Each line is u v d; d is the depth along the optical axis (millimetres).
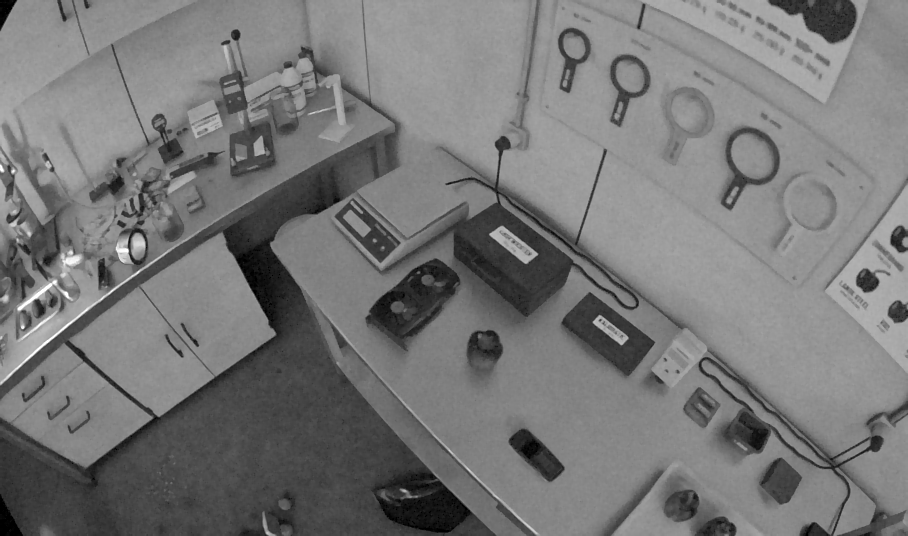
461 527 1541
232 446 1659
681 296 1062
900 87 421
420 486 1608
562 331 1091
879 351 650
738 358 1001
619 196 1055
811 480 822
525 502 836
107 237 1203
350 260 1194
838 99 531
